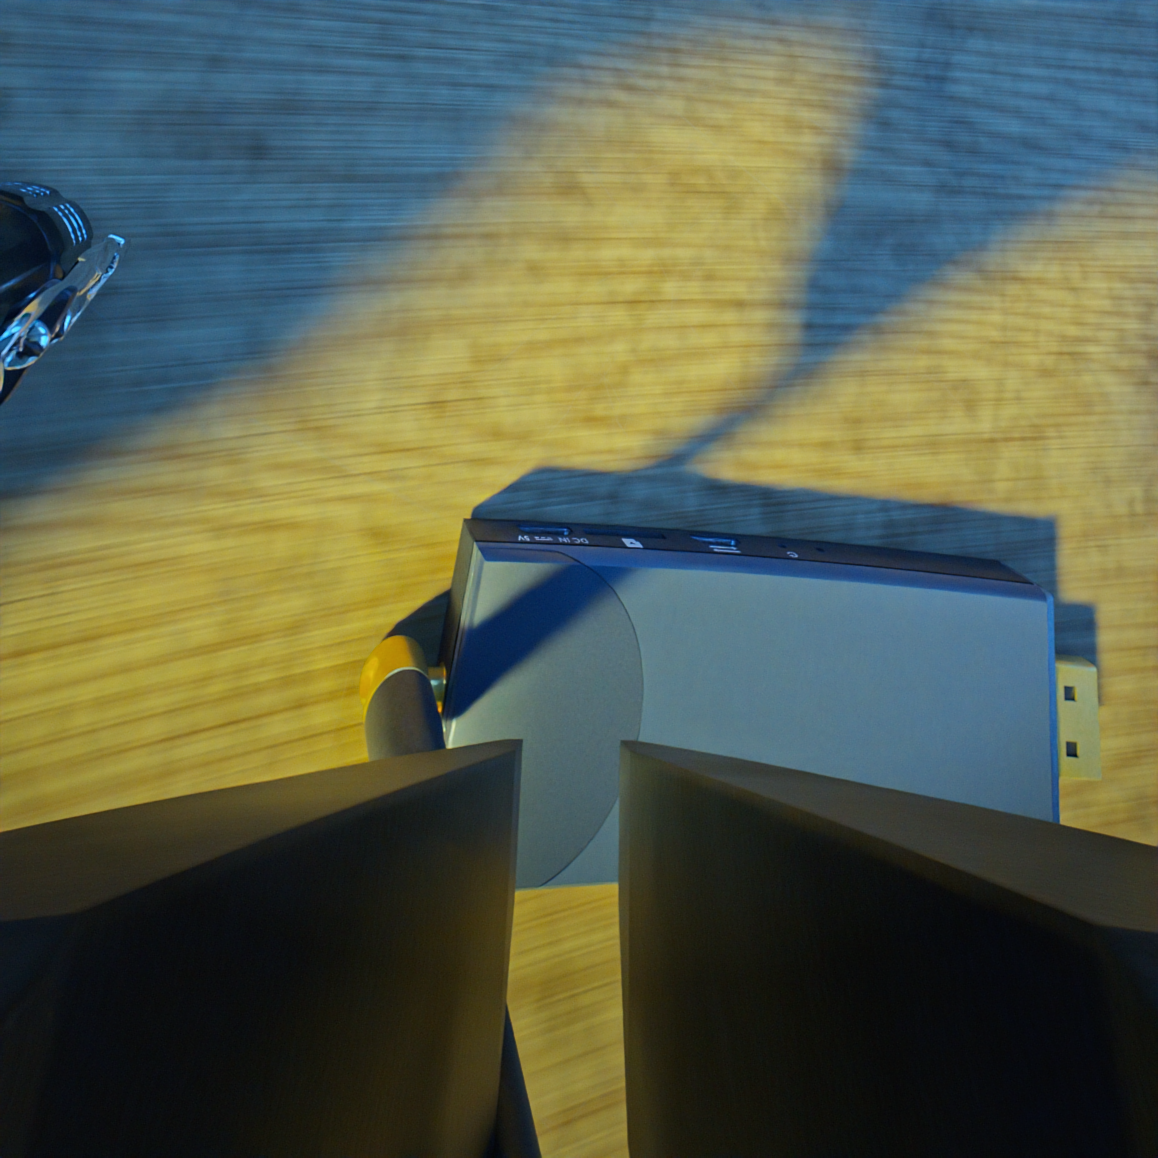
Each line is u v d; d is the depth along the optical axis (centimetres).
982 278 16.6
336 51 13.3
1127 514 16.8
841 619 13.5
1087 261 17.4
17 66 12.0
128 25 12.5
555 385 13.7
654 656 12.6
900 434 15.6
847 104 16.2
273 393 12.5
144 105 12.4
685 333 14.5
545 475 13.5
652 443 14.1
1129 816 15.9
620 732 12.3
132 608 11.7
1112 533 16.6
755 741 12.9
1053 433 16.6
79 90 12.2
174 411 12.1
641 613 12.6
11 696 11.3
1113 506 16.7
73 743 11.4
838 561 14.0
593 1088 12.8
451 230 13.5
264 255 12.7
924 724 13.7
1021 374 16.5
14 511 11.4
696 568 12.9
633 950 7.0
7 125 11.9
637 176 14.6
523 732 11.9
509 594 12.1
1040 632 14.6
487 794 6.5
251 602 12.1
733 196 15.2
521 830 11.8
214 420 12.2
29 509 11.5
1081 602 16.2
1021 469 16.2
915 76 16.8
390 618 12.6
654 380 14.3
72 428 11.7
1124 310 17.5
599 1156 12.7
